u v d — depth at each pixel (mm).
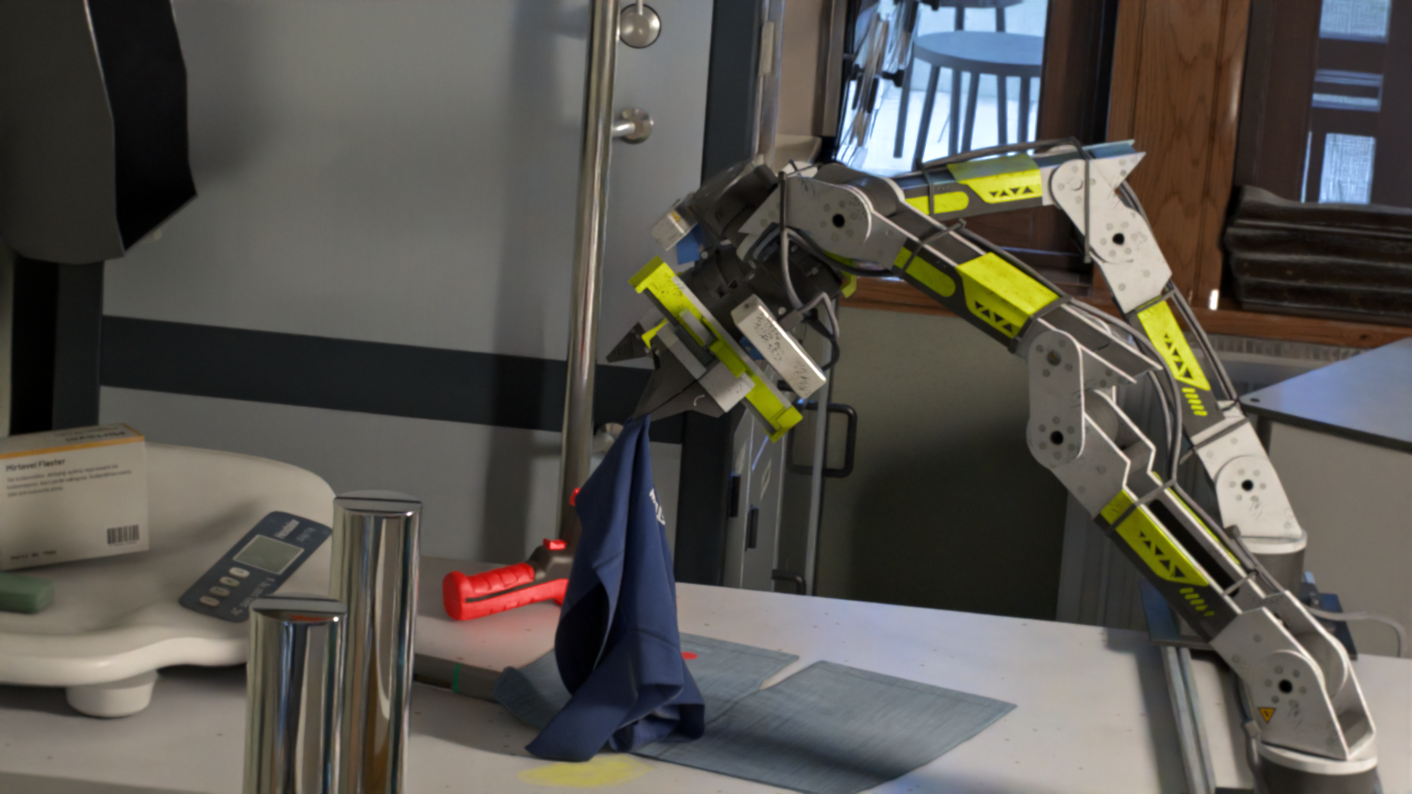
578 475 4247
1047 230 5763
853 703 3597
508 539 4354
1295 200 5648
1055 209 5755
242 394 4348
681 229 3686
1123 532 3257
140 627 3447
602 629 3451
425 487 4351
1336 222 5484
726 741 3480
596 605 3431
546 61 4226
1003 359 5662
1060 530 5709
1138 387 5508
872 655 3738
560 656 3408
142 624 3464
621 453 3371
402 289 4303
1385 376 4741
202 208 4309
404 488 4354
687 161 4233
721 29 4192
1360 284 5505
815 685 3637
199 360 4345
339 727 2527
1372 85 5597
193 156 4296
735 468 4400
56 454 3646
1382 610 4536
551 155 4249
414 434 4339
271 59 4261
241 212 4304
